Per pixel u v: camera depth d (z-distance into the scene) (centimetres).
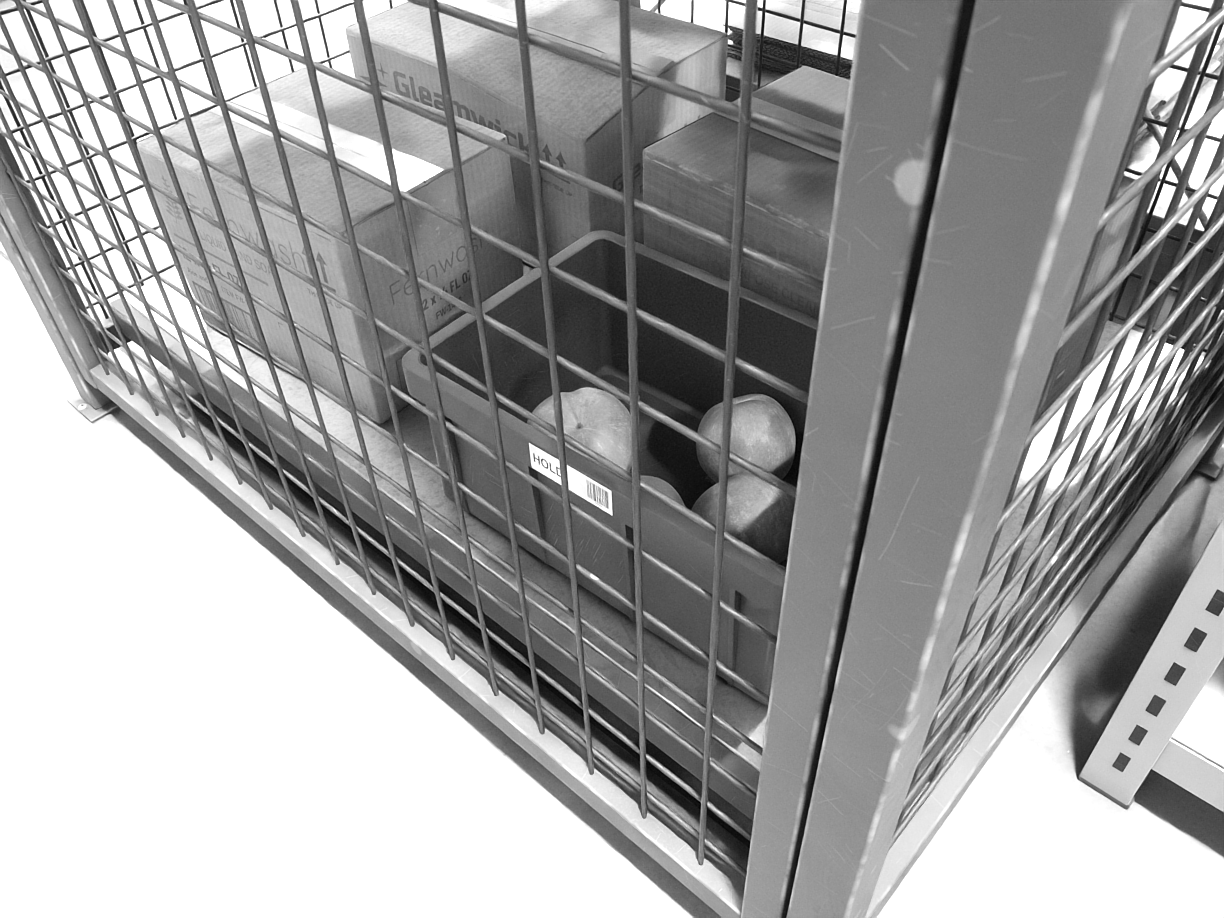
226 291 99.1
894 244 29.6
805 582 41.5
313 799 81.6
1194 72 36.1
